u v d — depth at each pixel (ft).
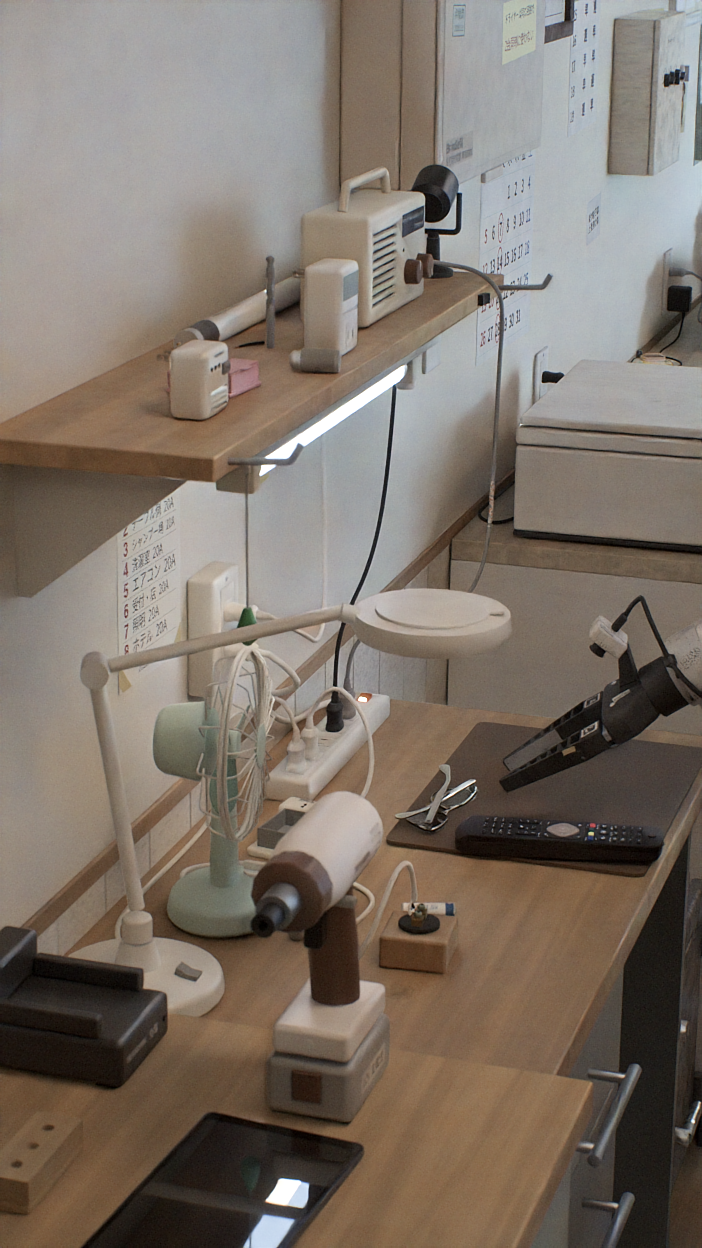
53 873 6.917
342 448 9.095
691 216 15.669
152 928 6.731
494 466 8.503
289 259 8.306
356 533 9.376
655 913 9.011
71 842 7.018
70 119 6.506
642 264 14.273
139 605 7.321
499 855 7.695
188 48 7.246
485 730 8.793
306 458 8.702
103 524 6.353
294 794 8.130
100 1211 5.417
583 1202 7.220
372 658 9.737
